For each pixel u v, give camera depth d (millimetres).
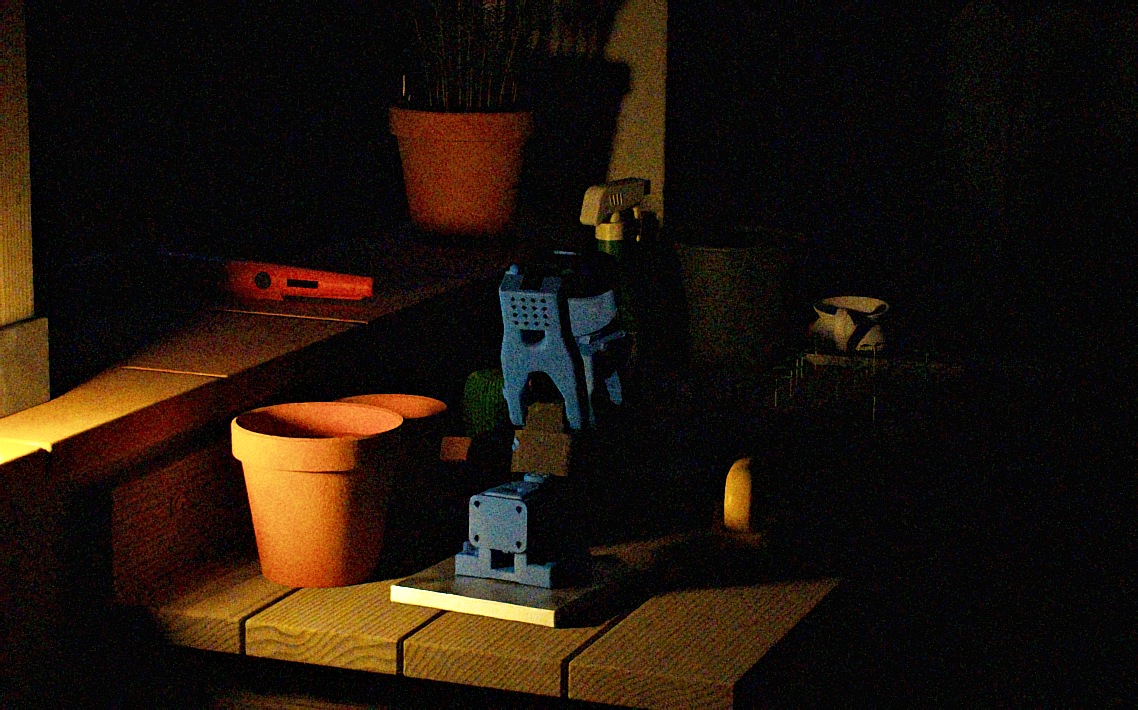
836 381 2589
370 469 2091
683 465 2533
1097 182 4354
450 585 2072
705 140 3364
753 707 2054
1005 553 3048
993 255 4408
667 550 2233
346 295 2551
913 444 2495
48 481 1989
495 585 2073
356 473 2083
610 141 3238
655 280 3219
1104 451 4435
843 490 2446
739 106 6699
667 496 2389
